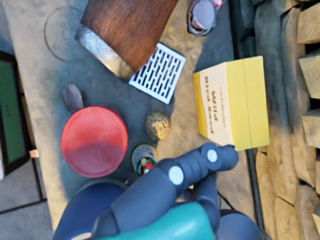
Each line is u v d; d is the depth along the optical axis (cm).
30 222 123.6
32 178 122.1
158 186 16.8
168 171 17.9
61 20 46.0
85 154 36.4
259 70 34.6
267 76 47.2
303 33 36.1
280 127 45.7
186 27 46.6
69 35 46.4
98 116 36.3
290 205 48.9
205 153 20.2
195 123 51.4
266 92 48.2
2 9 114.8
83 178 48.8
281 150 46.4
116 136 36.9
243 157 53.6
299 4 39.7
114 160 37.1
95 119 36.2
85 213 33.5
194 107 51.1
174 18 49.1
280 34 43.2
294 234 47.9
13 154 101.6
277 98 45.3
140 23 35.8
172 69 49.8
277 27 43.4
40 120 46.8
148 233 14.8
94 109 36.0
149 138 50.2
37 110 46.6
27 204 123.3
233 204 54.1
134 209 15.4
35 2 45.2
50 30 45.9
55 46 46.2
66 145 35.9
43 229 124.8
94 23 35.3
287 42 40.9
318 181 39.9
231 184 53.7
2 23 115.1
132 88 48.9
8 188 120.9
